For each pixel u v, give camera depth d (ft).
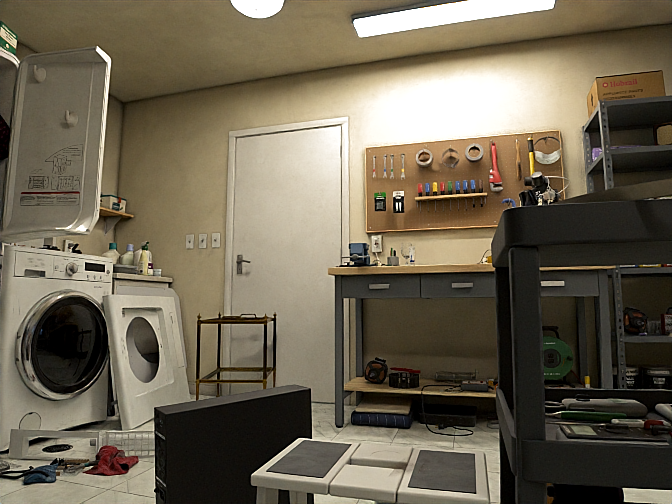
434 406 9.246
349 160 10.791
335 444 2.991
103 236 12.135
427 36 9.821
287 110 11.415
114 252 11.868
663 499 4.896
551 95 9.631
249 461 3.833
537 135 9.546
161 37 9.778
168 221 12.072
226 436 3.722
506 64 9.979
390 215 10.273
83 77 6.751
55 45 9.935
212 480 3.607
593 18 9.018
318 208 10.889
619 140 9.144
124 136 12.841
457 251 9.849
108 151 12.384
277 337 10.826
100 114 6.704
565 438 2.182
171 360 10.064
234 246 11.423
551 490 2.902
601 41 9.445
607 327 7.193
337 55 10.619
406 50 10.392
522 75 9.853
